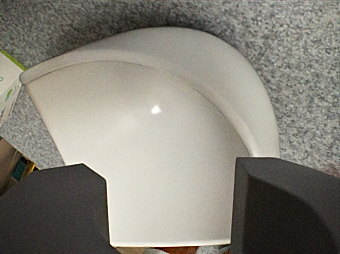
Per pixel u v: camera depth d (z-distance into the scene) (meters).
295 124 0.282
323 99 0.259
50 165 0.470
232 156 0.287
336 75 0.244
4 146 1.975
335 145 0.278
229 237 0.265
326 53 0.238
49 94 0.253
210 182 0.293
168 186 0.302
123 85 0.289
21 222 0.088
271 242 0.111
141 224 0.296
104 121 0.294
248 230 0.121
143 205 0.300
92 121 0.290
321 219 0.088
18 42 0.355
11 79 0.363
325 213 0.090
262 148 0.197
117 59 0.200
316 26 0.230
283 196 0.104
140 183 0.303
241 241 0.126
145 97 0.300
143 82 0.294
